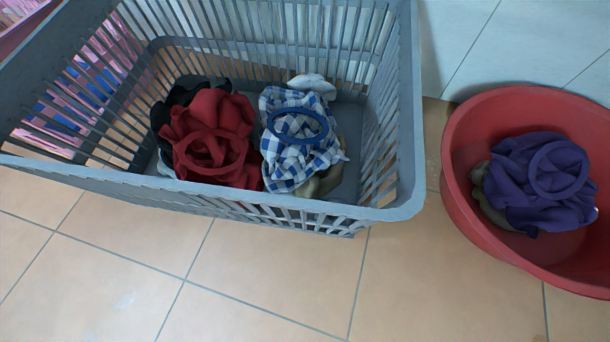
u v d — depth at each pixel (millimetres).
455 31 460
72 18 386
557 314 401
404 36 347
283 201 222
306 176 434
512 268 433
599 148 448
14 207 521
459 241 457
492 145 539
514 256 333
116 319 421
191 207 409
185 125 406
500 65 490
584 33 403
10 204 524
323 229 472
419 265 441
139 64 508
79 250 475
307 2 428
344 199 497
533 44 440
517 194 408
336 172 492
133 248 473
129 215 503
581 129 458
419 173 229
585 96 492
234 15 575
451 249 451
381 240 463
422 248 454
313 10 507
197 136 400
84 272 457
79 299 437
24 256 474
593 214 399
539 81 494
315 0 425
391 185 286
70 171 244
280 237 472
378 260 447
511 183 420
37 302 437
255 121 593
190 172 430
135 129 509
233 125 423
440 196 497
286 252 460
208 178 460
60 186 539
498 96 459
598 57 427
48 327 420
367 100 552
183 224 491
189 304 427
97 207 514
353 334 399
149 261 462
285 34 485
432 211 484
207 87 473
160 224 492
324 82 527
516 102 473
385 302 417
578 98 446
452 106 596
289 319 412
